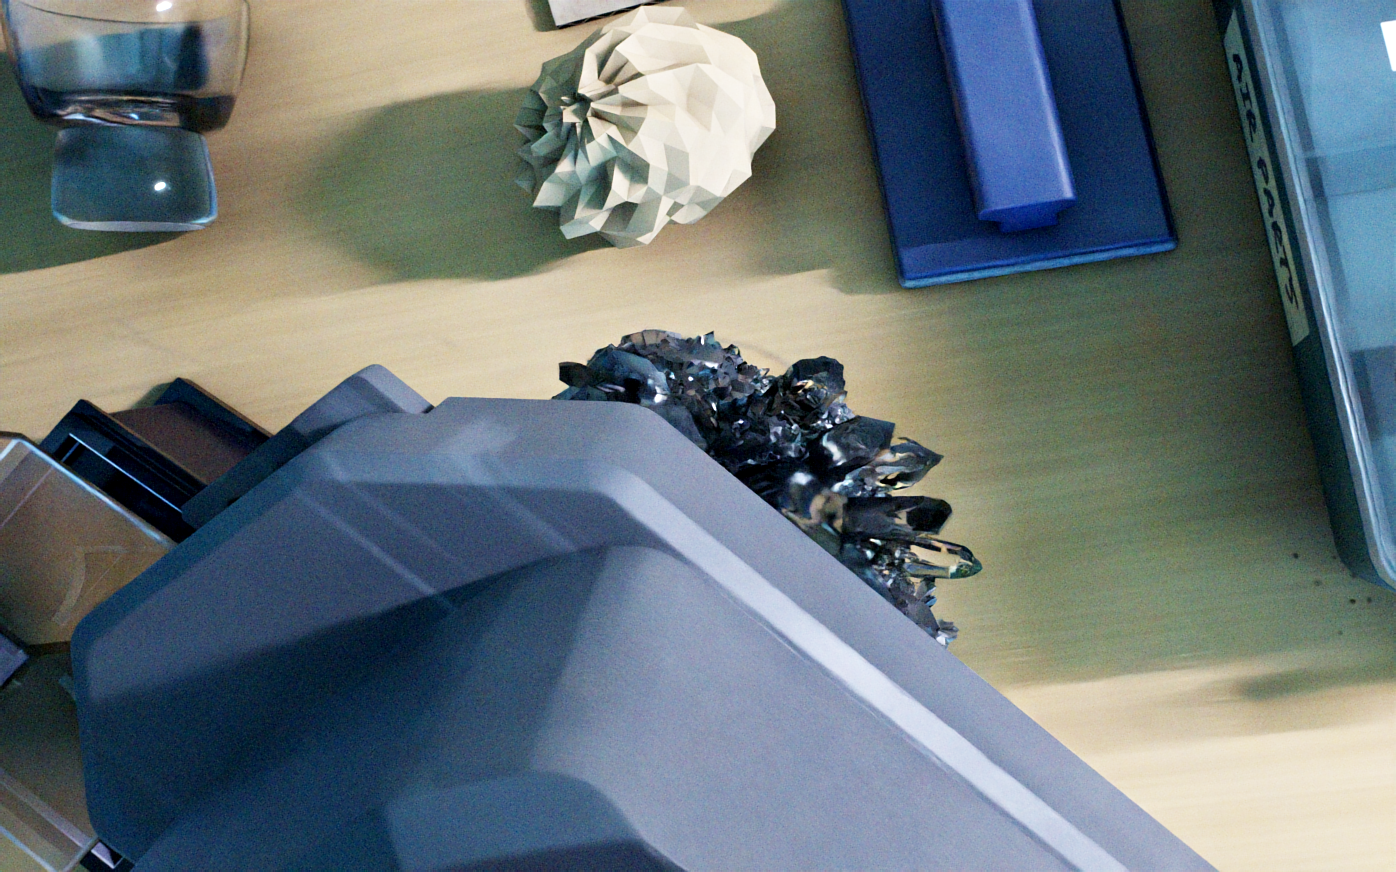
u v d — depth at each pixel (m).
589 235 0.378
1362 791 0.319
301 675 0.102
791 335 0.362
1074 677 0.336
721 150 0.335
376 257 0.391
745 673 0.089
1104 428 0.342
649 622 0.084
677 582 0.094
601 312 0.374
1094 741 0.334
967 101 0.321
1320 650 0.325
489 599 0.094
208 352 0.399
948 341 0.353
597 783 0.063
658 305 0.371
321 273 0.394
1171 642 0.332
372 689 0.093
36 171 0.420
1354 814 0.319
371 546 0.099
